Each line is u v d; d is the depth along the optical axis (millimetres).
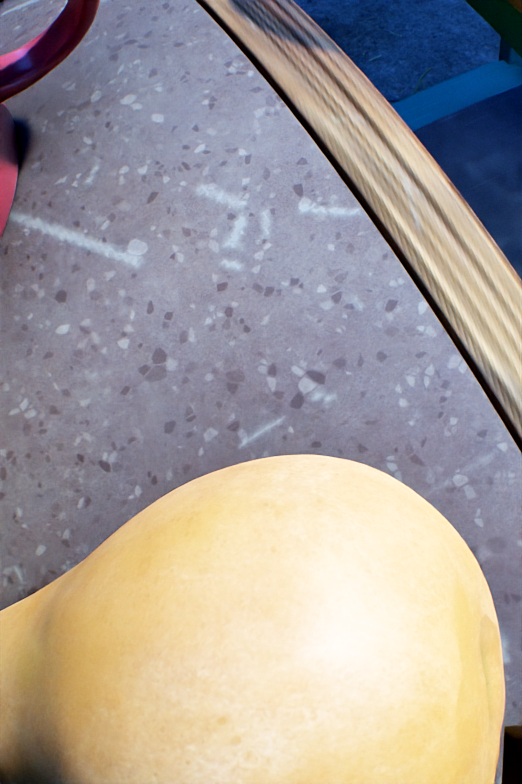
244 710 62
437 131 759
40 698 77
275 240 129
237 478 84
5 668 90
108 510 135
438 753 65
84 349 136
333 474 83
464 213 123
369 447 126
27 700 80
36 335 138
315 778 60
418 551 76
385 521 77
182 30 133
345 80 127
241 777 60
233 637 65
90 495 136
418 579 73
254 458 130
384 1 1015
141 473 134
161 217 133
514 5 141
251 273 130
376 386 126
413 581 72
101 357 135
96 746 66
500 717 90
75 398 136
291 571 69
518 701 122
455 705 68
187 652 65
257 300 130
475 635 78
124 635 69
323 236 128
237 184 131
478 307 123
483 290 123
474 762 69
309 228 128
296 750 61
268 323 130
